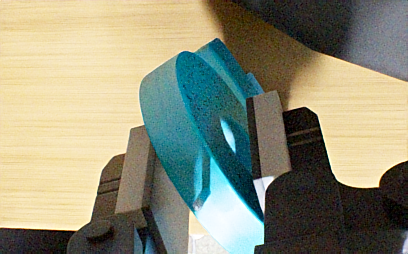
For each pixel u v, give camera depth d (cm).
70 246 14.0
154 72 17.6
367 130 22.7
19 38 24.0
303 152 15.5
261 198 14.5
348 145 22.9
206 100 17.5
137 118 23.9
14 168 25.1
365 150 22.9
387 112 22.5
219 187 16.0
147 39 23.3
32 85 24.3
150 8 23.0
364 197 13.6
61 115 24.4
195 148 16.0
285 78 22.8
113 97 23.9
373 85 22.4
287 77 22.8
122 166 17.1
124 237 13.7
